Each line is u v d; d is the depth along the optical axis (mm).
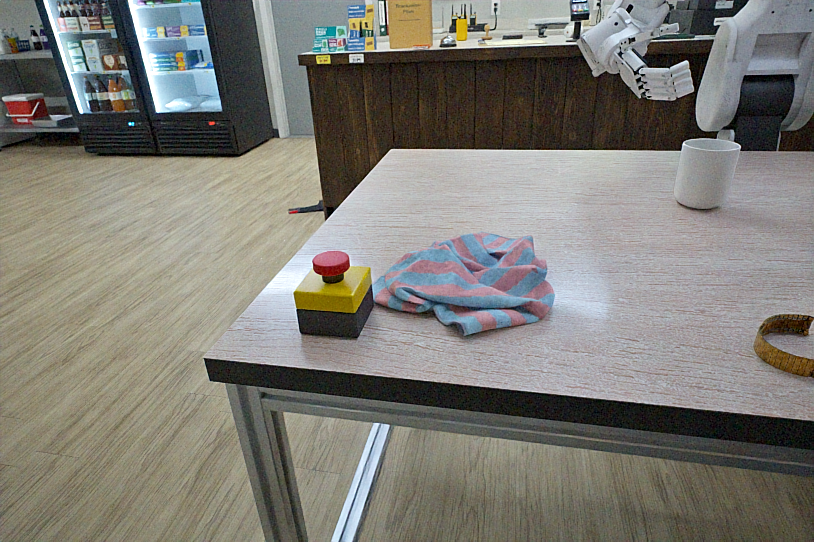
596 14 4063
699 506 1223
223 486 1343
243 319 597
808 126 2252
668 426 448
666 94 980
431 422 520
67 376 1798
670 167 1038
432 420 519
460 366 500
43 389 1740
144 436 1519
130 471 1404
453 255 620
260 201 3387
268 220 3067
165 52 4298
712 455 464
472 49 2351
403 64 2495
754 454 460
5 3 5090
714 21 2345
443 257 618
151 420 1579
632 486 1282
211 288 2331
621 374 478
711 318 553
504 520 1215
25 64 5350
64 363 1868
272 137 5129
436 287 589
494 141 2569
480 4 4215
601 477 1311
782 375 466
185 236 2905
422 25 2501
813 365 456
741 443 452
